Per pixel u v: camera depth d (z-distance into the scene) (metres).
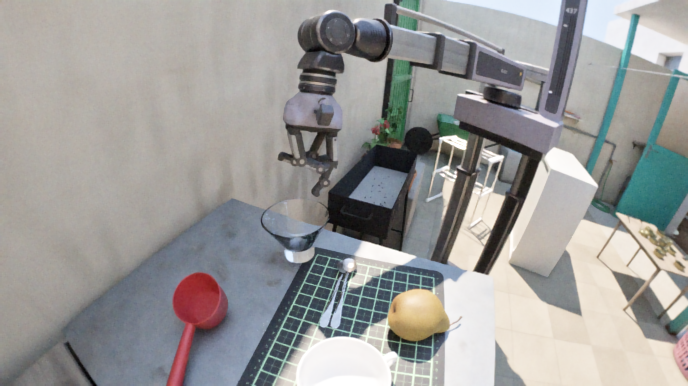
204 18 0.421
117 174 0.355
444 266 0.503
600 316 1.159
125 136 0.354
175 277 0.412
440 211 2.213
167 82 0.403
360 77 1.387
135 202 0.405
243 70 0.591
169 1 0.332
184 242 0.496
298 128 0.380
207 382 0.264
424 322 0.316
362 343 0.287
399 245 1.704
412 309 0.326
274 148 0.831
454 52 0.481
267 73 0.682
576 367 0.901
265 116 0.739
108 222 0.353
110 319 0.301
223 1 0.444
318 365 0.293
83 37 0.226
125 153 0.362
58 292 0.262
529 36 2.358
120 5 0.256
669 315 1.039
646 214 2.107
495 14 2.406
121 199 0.373
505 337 1.133
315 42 0.333
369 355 0.286
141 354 0.270
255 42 0.591
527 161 0.857
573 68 0.587
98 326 0.283
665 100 1.558
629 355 0.875
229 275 0.439
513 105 0.709
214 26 0.454
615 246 1.831
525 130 0.655
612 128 2.328
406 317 0.323
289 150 0.922
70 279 0.284
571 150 2.727
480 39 0.556
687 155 1.584
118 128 0.336
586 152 2.633
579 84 2.327
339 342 0.292
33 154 0.208
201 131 0.529
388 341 0.352
